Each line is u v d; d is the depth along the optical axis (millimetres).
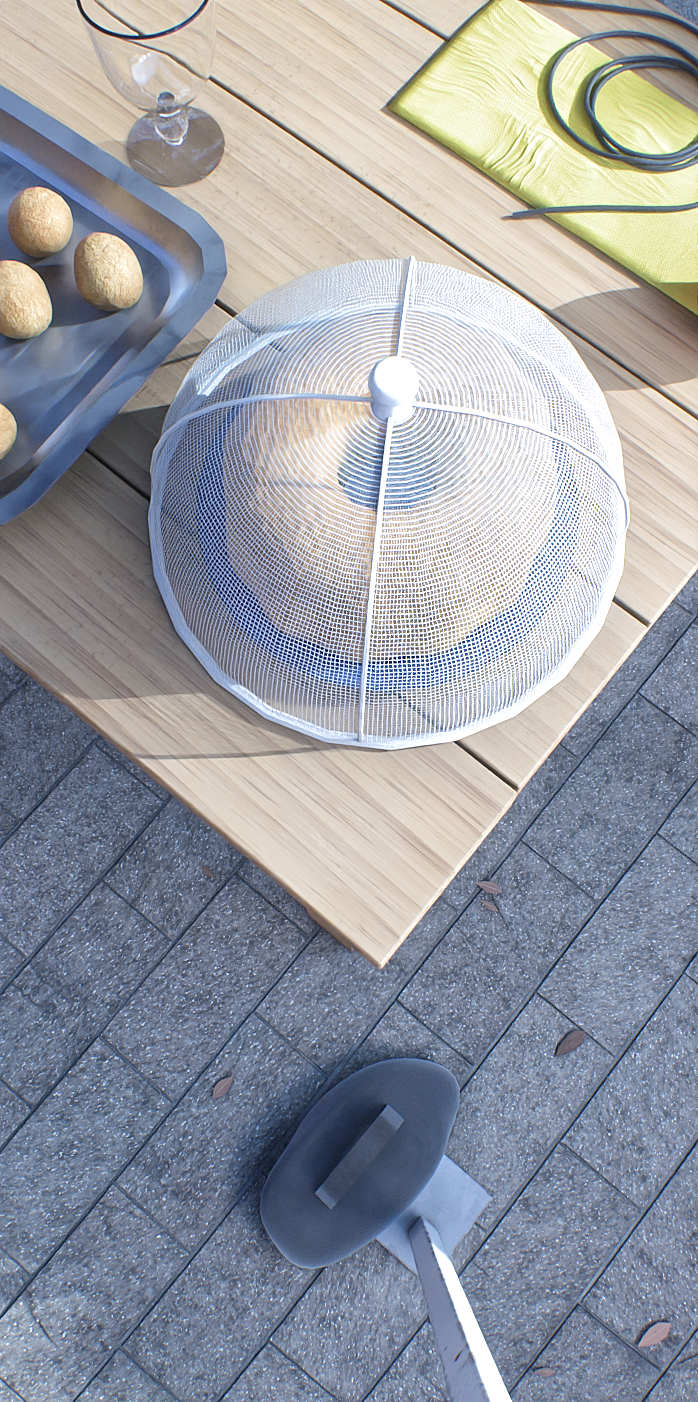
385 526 726
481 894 1512
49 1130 1446
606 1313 1389
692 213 888
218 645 755
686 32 935
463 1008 1478
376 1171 1358
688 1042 1465
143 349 841
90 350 865
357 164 905
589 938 1497
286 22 940
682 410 850
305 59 930
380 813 779
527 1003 1479
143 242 886
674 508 831
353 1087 1403
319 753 789
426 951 1496
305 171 902
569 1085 1453
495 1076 1457
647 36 929
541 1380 1371
